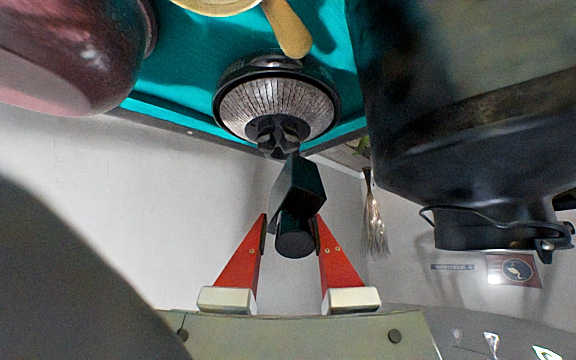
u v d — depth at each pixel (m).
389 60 0.142
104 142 1.044
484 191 0.116
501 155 0.093
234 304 0.090
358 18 0.181
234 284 0.101
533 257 1.835
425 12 0.114
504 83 0.084
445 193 0.136
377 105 0.163
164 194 1.288
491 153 0.095
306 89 0.293
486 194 0.117
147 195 1.205
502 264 2.030
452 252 2.497
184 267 1.306
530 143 0.082
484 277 2.163
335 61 0.340
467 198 0.128
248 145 0.608
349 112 0.511
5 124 0.775
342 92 0.430
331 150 2.615
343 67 0.355
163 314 0.078
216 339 0.072
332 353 0.070
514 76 0.082
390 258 3.127
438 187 0.136
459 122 0.098
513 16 0.085
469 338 1.638
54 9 0.124
